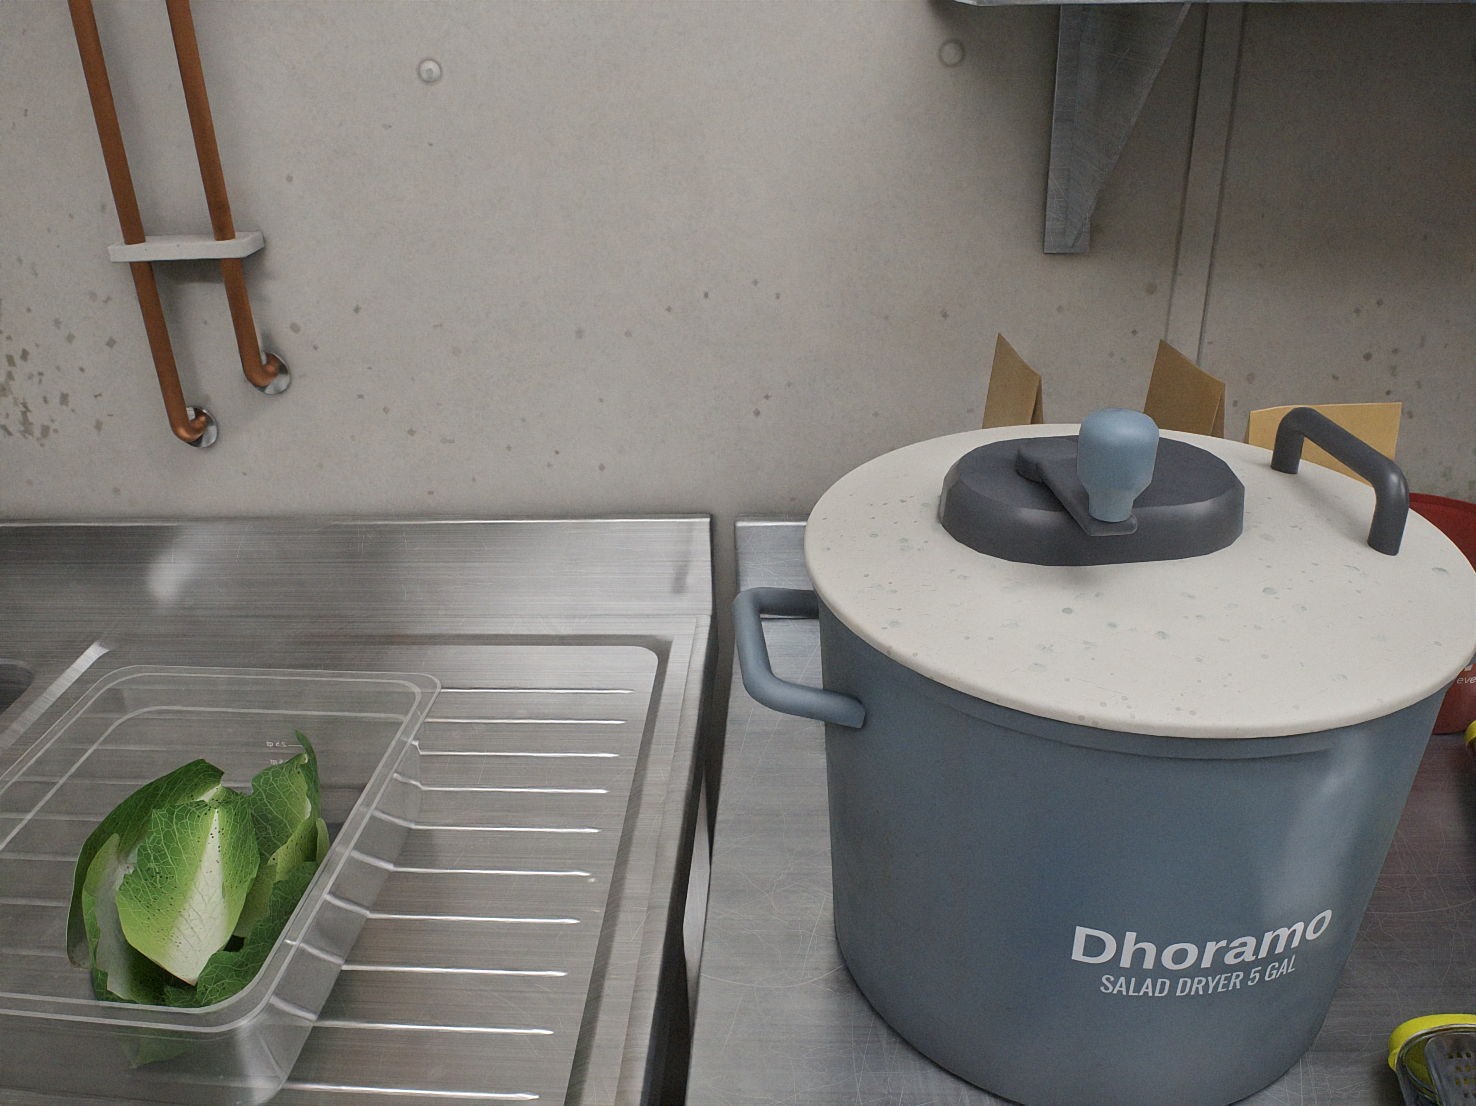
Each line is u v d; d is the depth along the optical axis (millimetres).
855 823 622
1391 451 749
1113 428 485
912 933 603
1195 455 603
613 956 720
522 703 986
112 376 1040
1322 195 906
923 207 931
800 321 980
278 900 689
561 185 940
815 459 1035
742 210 941
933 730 530
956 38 872
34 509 1108
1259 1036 576
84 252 988
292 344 1016
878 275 958
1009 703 487
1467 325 944
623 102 908
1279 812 492
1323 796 494
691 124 913
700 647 1042
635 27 883
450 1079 648
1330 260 928
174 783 812
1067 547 549
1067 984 554
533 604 1100
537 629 1083
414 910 770
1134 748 476
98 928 655
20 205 972
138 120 935
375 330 1006
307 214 963
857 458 1033
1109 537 547
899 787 567
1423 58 855
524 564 1081
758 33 880
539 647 1067
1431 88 864
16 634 1107
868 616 544
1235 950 533
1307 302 945
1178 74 873
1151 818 494
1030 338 974
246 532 1084
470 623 1098
